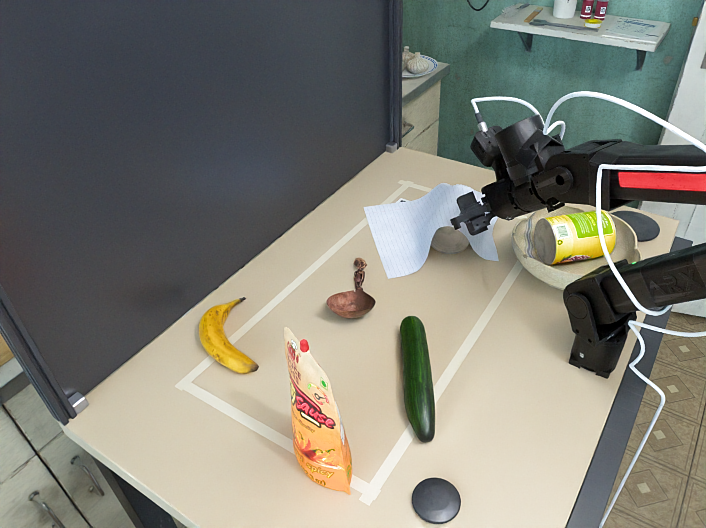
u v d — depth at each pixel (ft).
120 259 2.419
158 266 2.618
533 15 5.915
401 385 2.471
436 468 2.156
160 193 2.487
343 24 3.199
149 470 2.197
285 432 2.309
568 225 2.865
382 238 3.302
